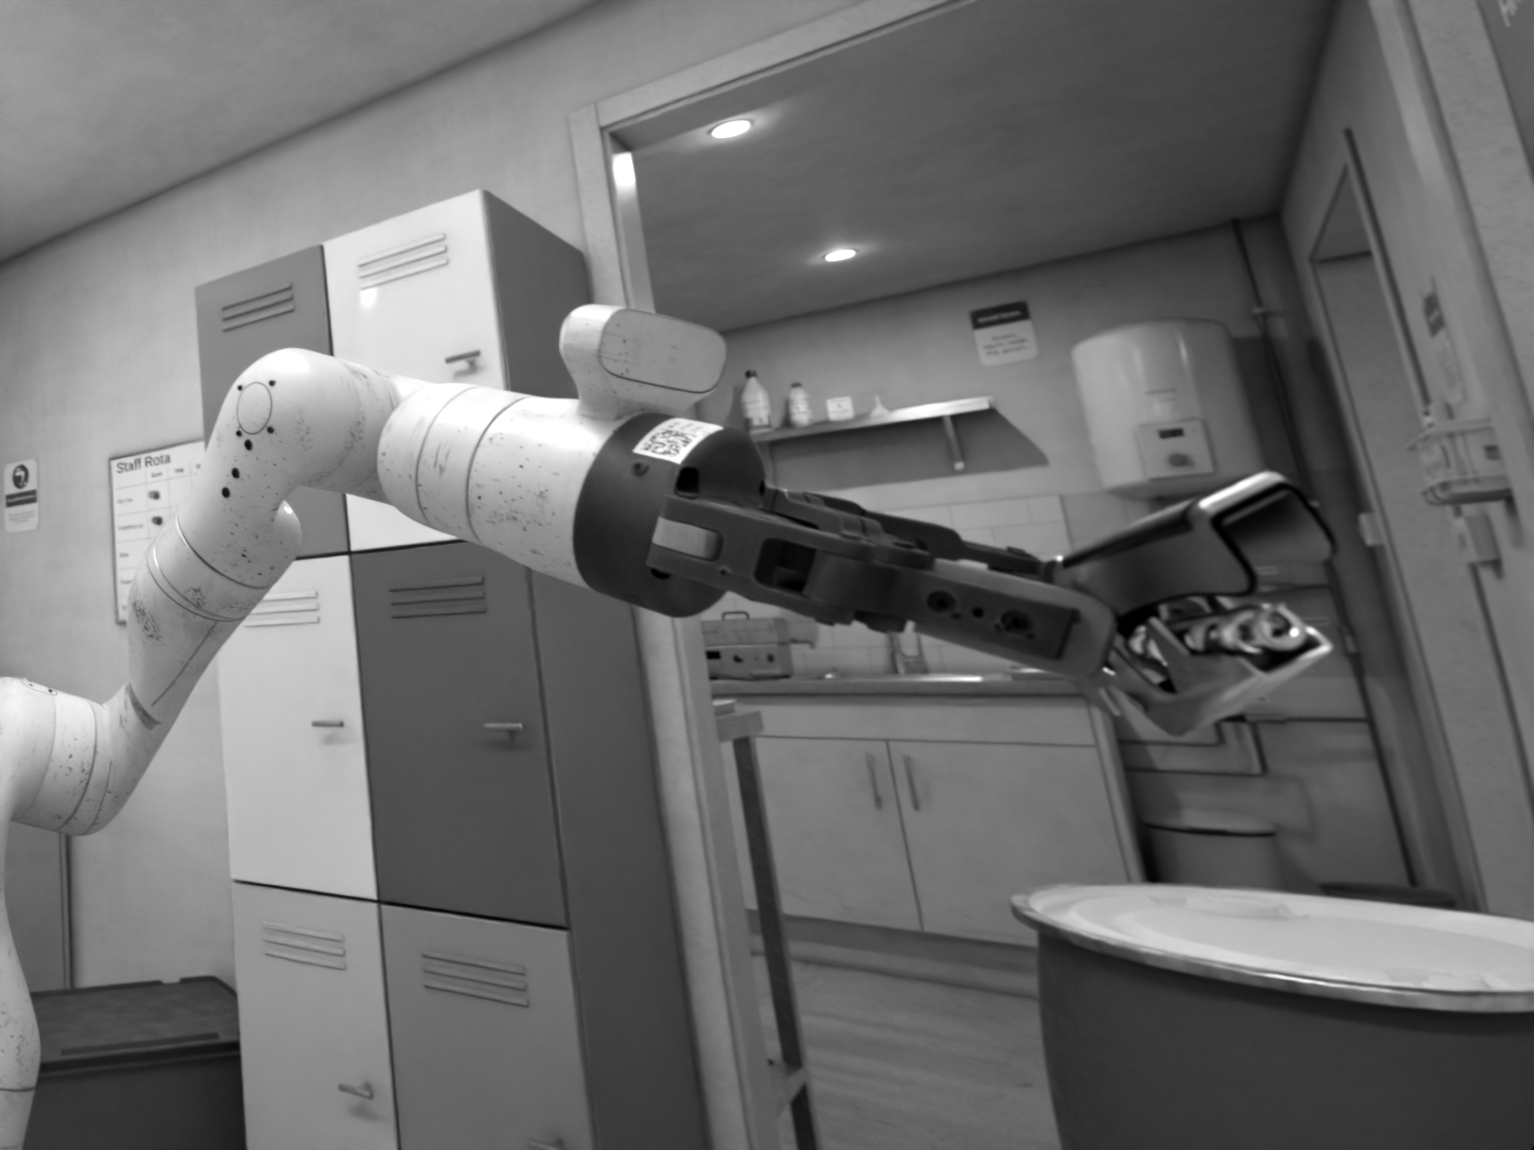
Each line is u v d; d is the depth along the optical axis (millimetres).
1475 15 1300
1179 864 3086
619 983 1597
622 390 402
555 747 1572
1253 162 2906
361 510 1817
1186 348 3157
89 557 2924
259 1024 1850
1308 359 3201
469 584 1663
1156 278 3443
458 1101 1589
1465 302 1341
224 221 2705
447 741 1663
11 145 2577
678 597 388
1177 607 317
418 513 479
